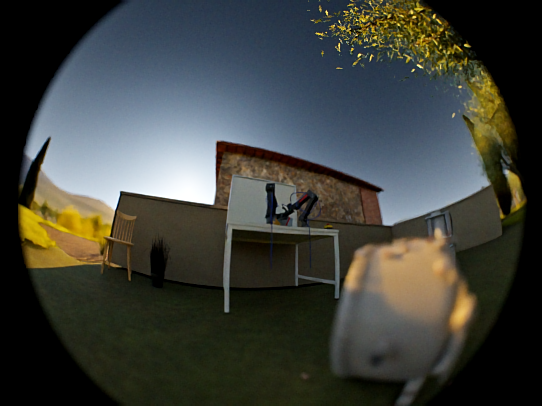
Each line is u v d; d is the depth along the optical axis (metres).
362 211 9.897
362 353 0.179
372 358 0.143
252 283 2.105
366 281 0.301
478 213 1.001
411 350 0.096
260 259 2.281
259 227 1.285
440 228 1.119
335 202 9.093
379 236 3.532
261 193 2.542
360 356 0.178
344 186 9.993
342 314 0.270
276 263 2.345
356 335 0.217
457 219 1.675
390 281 0.249
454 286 0.103
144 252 1.645
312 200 1.474
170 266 1.751
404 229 3.401
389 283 0.247
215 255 2.064
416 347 0.092
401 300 0.192
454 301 0.083
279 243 2.323
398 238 3.561
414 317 0.142
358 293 0.290
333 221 3.021
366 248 0.427
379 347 0.147
